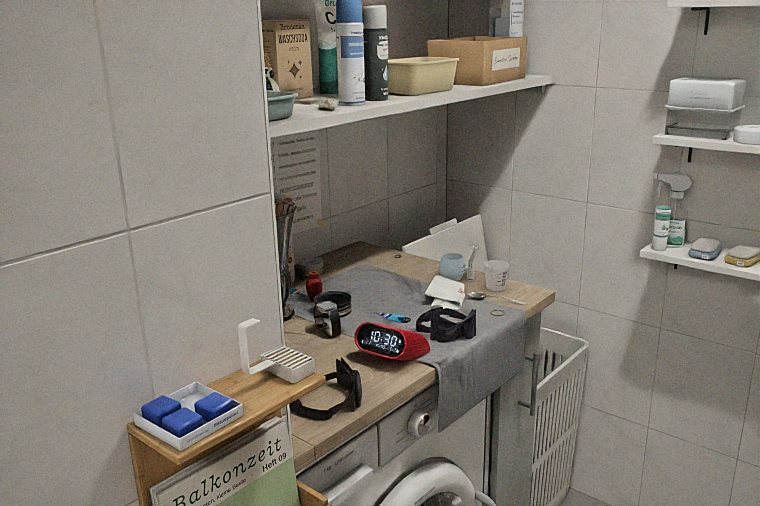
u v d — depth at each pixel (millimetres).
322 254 1996
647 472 2188
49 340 732
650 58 1851
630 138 1942
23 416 727
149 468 850
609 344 2155
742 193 1793
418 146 2234
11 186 672
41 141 684
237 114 856
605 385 2202
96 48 707
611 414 2217
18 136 667
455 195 2384
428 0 2125
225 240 881
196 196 835
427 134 2257
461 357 1413
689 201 1884
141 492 848
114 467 825
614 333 2134
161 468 864
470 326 1454
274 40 1527
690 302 1956
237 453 927
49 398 745
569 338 2210
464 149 2310
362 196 2076
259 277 938
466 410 1468
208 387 865
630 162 1961
